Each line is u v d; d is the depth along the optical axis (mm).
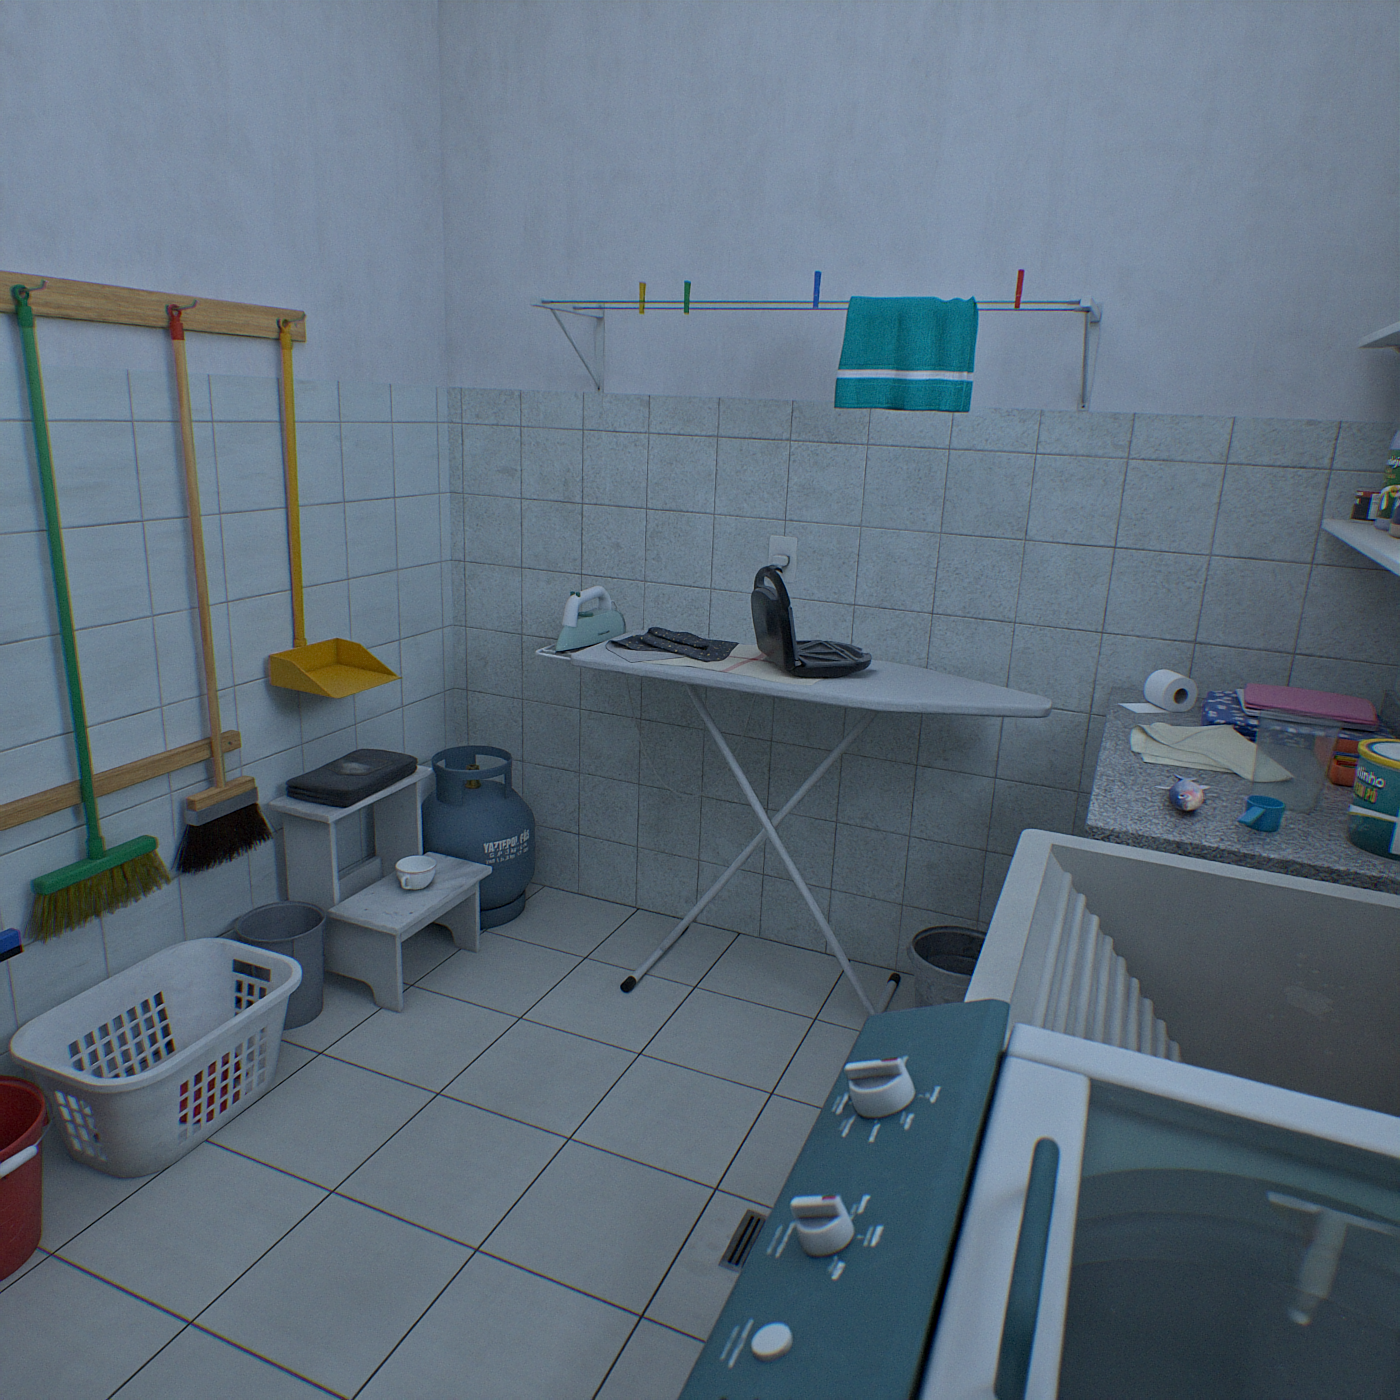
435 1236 1903
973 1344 600
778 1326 623
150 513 2176
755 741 2884
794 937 2980
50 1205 1938
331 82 2458
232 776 2481
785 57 2442
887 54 2355
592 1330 1724
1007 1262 660
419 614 3045
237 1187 2000
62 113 1892
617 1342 1704
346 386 2643
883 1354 579
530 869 3059
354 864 2937
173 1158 2045
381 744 2971
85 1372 1614
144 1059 2363
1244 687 2365
